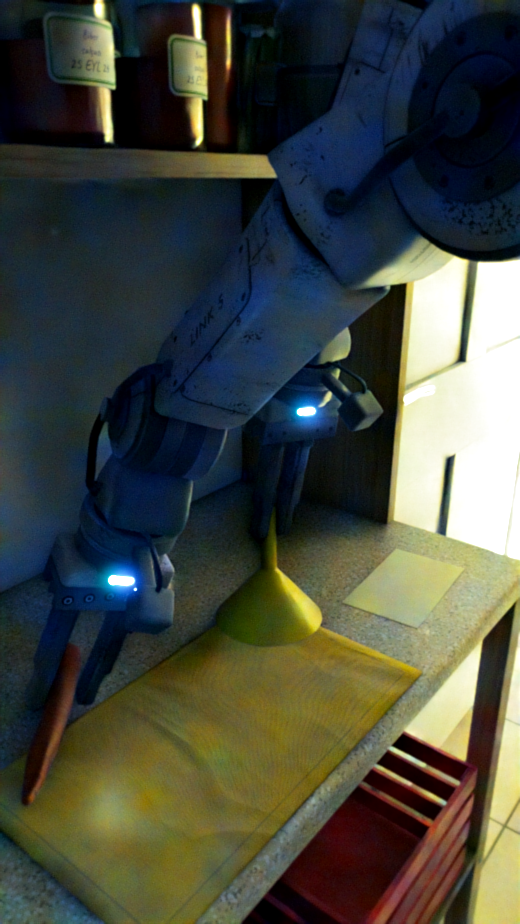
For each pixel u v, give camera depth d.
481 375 1.438
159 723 0.606
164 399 0.428
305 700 0.632
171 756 0.572
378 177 0.252
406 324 0.863
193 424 0.458
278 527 0.714
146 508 0.477
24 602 0.779
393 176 0.264
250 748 0.580
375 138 0.278
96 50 0.502
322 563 0.860
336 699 0.634
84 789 0.541
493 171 0.230
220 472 1.058
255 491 0.688
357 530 0.940
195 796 0.535
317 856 0.981
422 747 0.952
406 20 0.486
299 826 0.518
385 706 0.626
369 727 0.603
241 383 0.397
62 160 0.454
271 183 0.916
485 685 0.915
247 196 0.944
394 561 0.863
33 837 0.502
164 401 0.428
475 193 0.236
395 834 1.014
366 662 0.682
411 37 0.246
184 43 0.557
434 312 1.235
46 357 0.775
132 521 0.476
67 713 0.598
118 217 0.806
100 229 0.790
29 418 0.776
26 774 0.537
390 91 0.257
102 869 0.480
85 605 0.513
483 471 1.625
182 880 0.472
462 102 0.222
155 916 0.450
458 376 1.348
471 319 1.334
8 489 0.776
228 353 0.373
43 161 0.444
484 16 0.221
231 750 0.578
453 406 1.364
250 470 1.082
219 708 0.623
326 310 0.345
